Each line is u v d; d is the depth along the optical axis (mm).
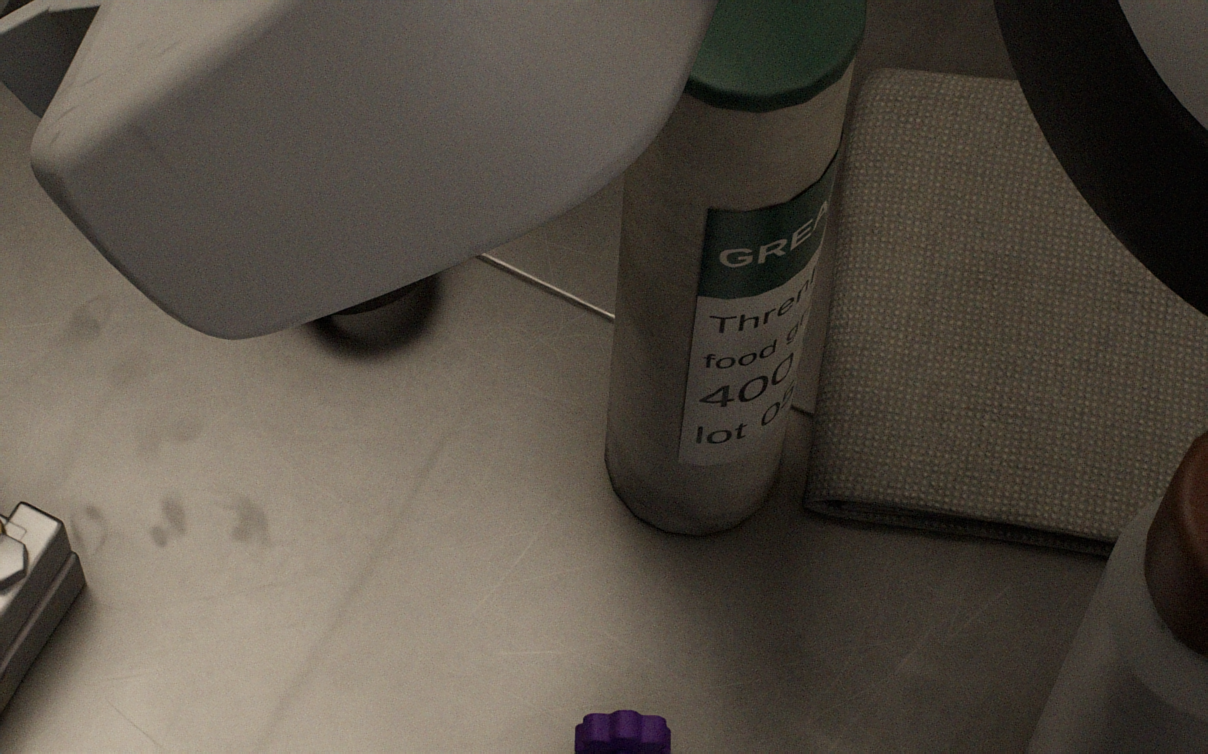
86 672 897
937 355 941
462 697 898
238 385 940
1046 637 912
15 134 977
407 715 895
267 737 890
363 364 945
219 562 914
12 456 927
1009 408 934
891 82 984
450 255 388
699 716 898
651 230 780
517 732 893
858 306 946
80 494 922
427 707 896
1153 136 269
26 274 955
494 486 928
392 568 915
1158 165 271
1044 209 965
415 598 911
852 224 961
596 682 901
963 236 960
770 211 755
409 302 955
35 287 953
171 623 905
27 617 881
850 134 980
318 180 382
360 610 909
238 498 924
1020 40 288
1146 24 263
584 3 379
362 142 377
